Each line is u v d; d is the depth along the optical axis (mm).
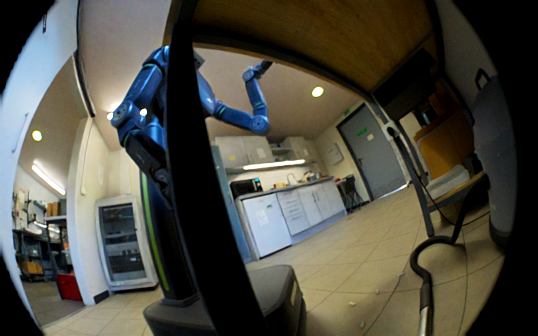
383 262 589
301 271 1053
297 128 3680
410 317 172
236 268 108
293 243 2370
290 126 3508
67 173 1877
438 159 588
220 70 1725
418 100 703
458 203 448
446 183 413
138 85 396
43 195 1526
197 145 137
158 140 538
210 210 119
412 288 278
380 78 594
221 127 2820
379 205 2261
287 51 391
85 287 651
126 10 578
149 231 426
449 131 479
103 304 697
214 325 82
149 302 919
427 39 260
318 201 2857
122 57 1007
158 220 430
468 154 363
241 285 104
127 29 768
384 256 642
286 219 2423
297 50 411
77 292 612
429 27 193
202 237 108
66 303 387
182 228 105
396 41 350
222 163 2477
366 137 3282
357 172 3490
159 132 557
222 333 80
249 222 2157
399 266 461
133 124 355
